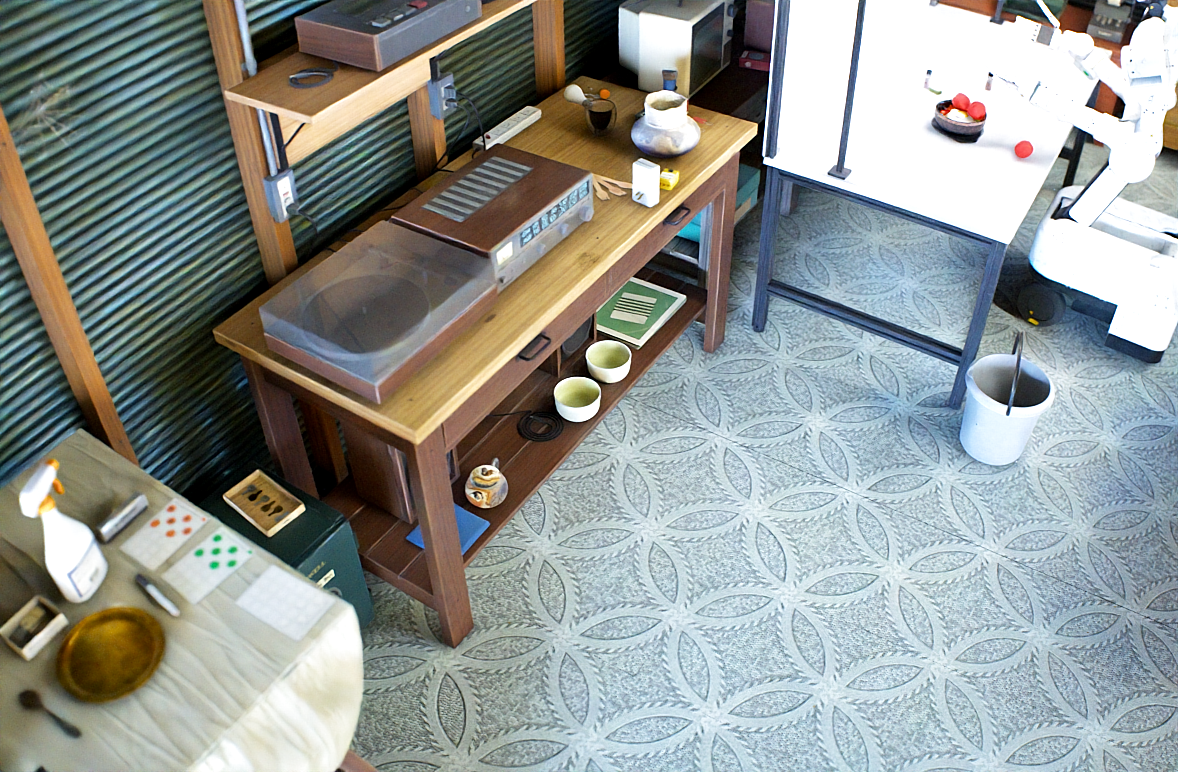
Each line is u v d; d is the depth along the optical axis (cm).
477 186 257.3
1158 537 294.8
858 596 283.3
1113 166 332.0
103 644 166.8
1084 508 304.8
